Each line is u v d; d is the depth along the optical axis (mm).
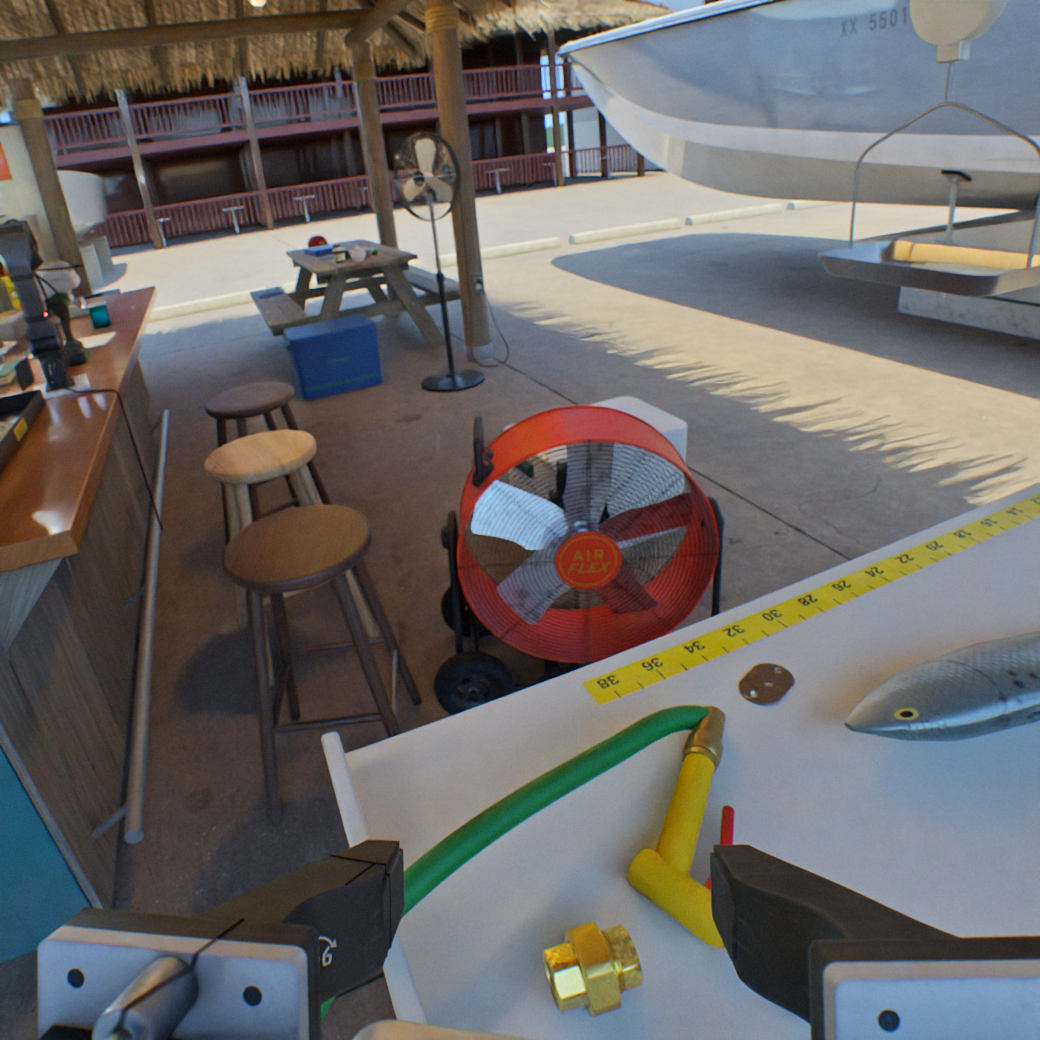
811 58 4082
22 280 1714
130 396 3556
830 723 579
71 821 1339
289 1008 95
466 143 4382
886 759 537
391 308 5239
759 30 4374
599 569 1712
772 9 4223
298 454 1941
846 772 532
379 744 623
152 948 98
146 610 2089
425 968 435
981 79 3220
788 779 534
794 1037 373
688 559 1874
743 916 136
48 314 1799
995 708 507
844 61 3880
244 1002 95
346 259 5213
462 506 1838
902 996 85
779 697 612
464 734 623
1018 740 533
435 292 5143
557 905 465
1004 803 486
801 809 508
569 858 497
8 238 1683
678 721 568
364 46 5881
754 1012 388
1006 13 3021
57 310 2044
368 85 5998
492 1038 79
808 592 747
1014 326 4171
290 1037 94
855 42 3775
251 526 1572
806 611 718
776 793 524
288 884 141
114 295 3677
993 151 3288
